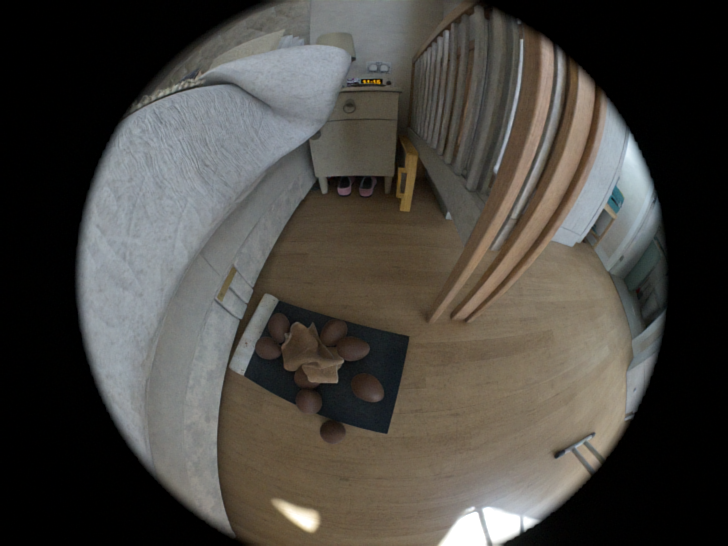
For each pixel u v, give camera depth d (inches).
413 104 25.14
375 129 24.66
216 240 13.47
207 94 4.51
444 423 12.87
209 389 10.73
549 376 13.61
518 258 10.40
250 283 20.14
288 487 7.76
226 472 6.58
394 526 4.84
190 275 10.39
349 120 23.29
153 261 4.55
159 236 4.89
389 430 12.83
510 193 6.29
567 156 3.74
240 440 10.23
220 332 14.19
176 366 7.45
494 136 7.21
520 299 21.09
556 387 12.32
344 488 8.61
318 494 7.77
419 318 19.98
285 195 26.90
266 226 22.79
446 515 5.09
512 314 19.74
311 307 20.72
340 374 15.00
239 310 17.78
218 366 12.97
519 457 8.09
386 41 14.30
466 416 13.02
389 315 20.24
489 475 7.78
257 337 16.37
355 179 42.01
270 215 23.42
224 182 9.56
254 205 19.05
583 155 3.03
